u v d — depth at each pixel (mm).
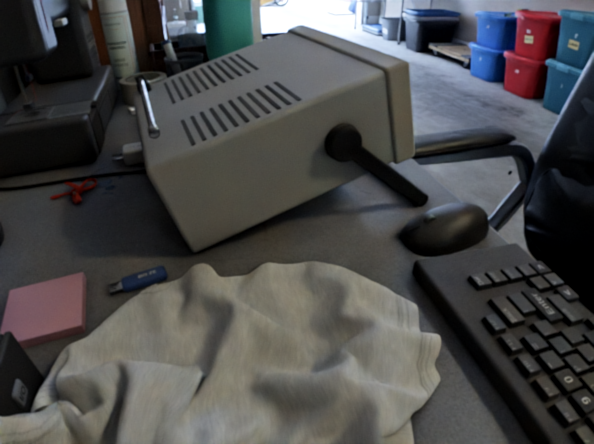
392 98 395
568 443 227
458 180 2046
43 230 463
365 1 5825
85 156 594
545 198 791
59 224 473
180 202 373
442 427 263
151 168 346
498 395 280
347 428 244
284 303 348
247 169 381
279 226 462
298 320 340
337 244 433
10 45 479
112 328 323
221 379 280
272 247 430
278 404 272
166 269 404
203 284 347
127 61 897
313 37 509
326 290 358
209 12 662
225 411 270
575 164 733
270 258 416
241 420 257
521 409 255
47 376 298
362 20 6353
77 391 255
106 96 747
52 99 652
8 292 376
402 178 450
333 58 438
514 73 3227
